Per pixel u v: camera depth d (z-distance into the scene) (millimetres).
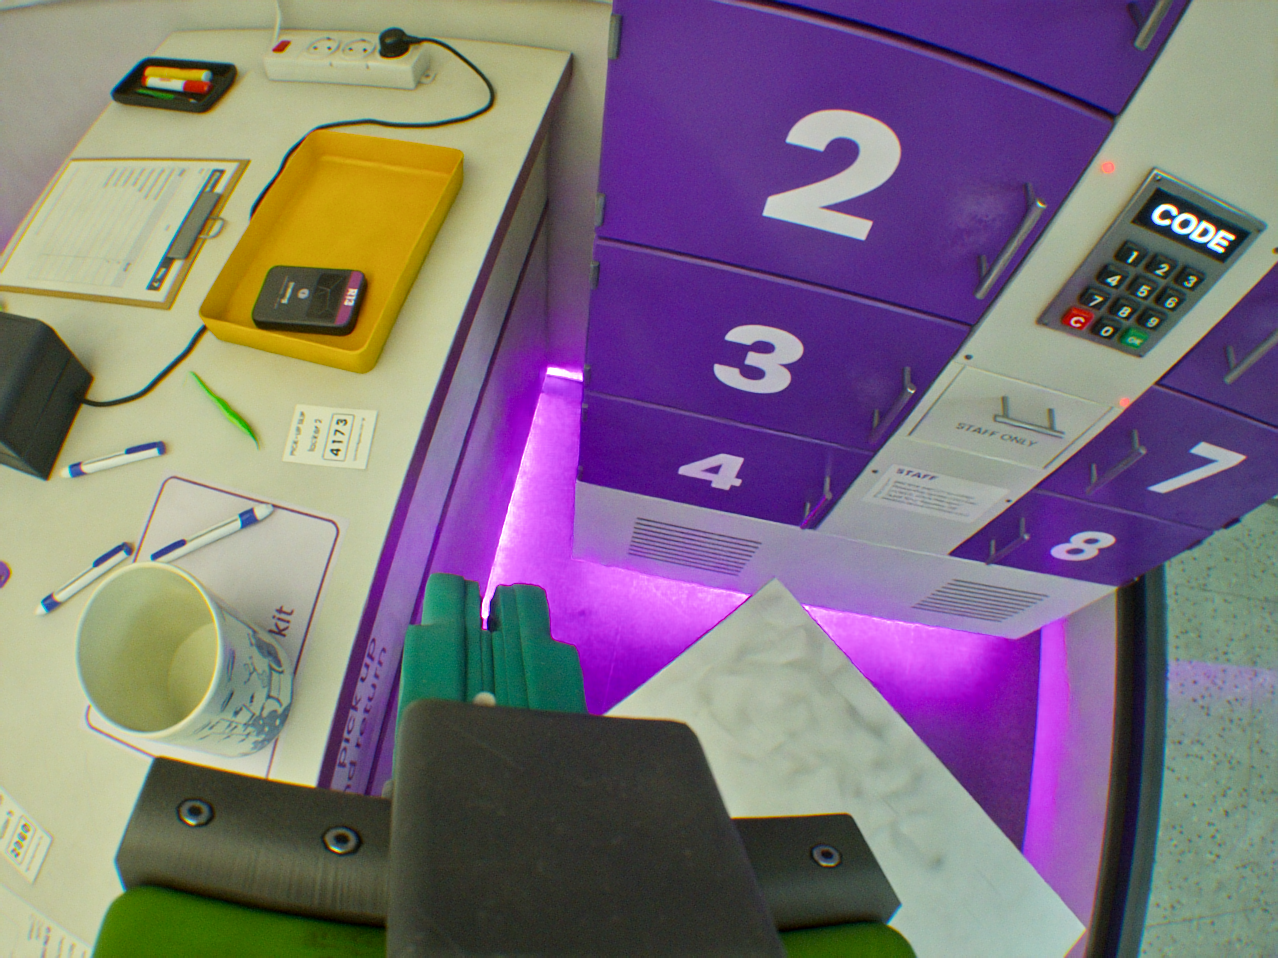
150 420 665
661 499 1162
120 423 661
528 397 1486
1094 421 751
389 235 774
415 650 133
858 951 74
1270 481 755
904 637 1567
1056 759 1360
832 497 1042
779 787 688
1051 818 1297
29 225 762
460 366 903
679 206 624
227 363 699
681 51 486
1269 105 363
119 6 905
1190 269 514
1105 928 1017
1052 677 1481
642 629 1542
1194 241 490
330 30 950
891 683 1521
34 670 544
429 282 755
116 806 505
